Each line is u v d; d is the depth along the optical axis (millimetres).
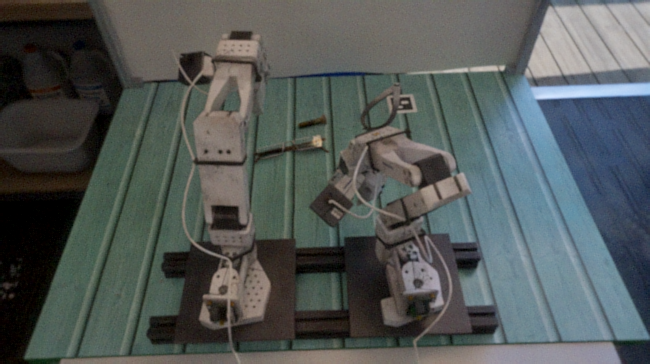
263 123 971
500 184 853
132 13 949
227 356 673
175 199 851
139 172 895
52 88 1919
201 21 959
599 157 2031
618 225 1811
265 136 947
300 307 714
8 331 1608
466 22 980
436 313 663
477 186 852
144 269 762
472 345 677
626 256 1726
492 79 1039
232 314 601
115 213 835
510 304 708
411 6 946
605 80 2348
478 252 730
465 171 875
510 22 989
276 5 939
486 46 1028
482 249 769
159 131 964
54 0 1187
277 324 659
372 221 810
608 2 2790
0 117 1804
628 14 2705
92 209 842
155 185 873
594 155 2039
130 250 786
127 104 1019
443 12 957
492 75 1048
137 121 984
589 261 750
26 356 679
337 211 635
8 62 1963
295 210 829
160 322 673
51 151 1683
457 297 678
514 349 669
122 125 978
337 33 998
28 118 1893
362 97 1013
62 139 1935
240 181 583
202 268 718
